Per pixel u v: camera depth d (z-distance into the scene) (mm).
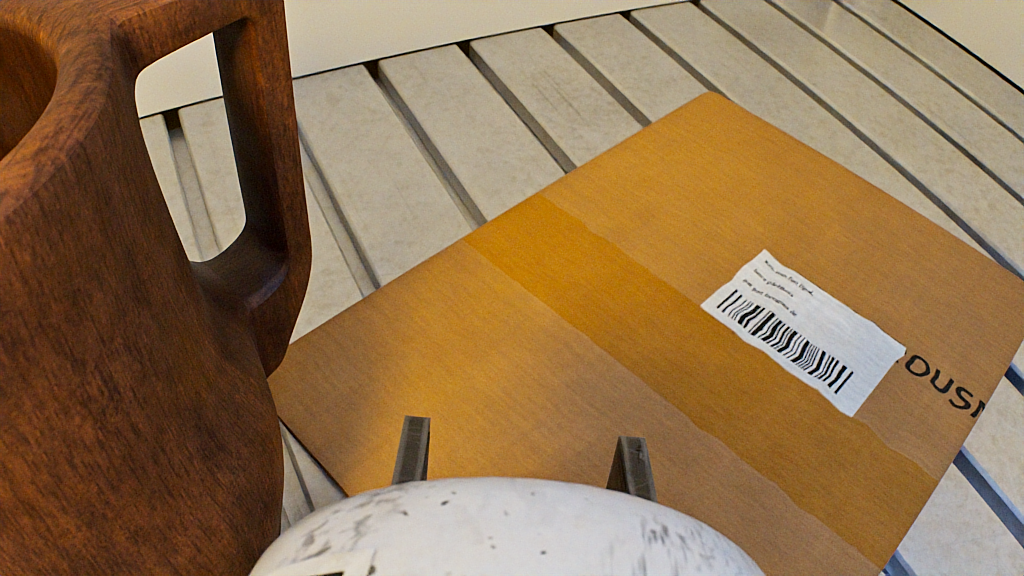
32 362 109
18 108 157
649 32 486
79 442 122
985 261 349
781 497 261
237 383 179
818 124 423
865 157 405
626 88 433
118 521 136
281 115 180
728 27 500
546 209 353
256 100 176
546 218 349
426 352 295
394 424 273
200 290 173
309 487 259
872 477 267
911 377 299
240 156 197
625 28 480
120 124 124
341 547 85
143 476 139
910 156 410
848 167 398
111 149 119
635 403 285
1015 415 293
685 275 330
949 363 305
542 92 425
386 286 317
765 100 435
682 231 349
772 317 317
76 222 111
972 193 392
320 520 92
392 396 281
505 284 321
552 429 275
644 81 439
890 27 517
